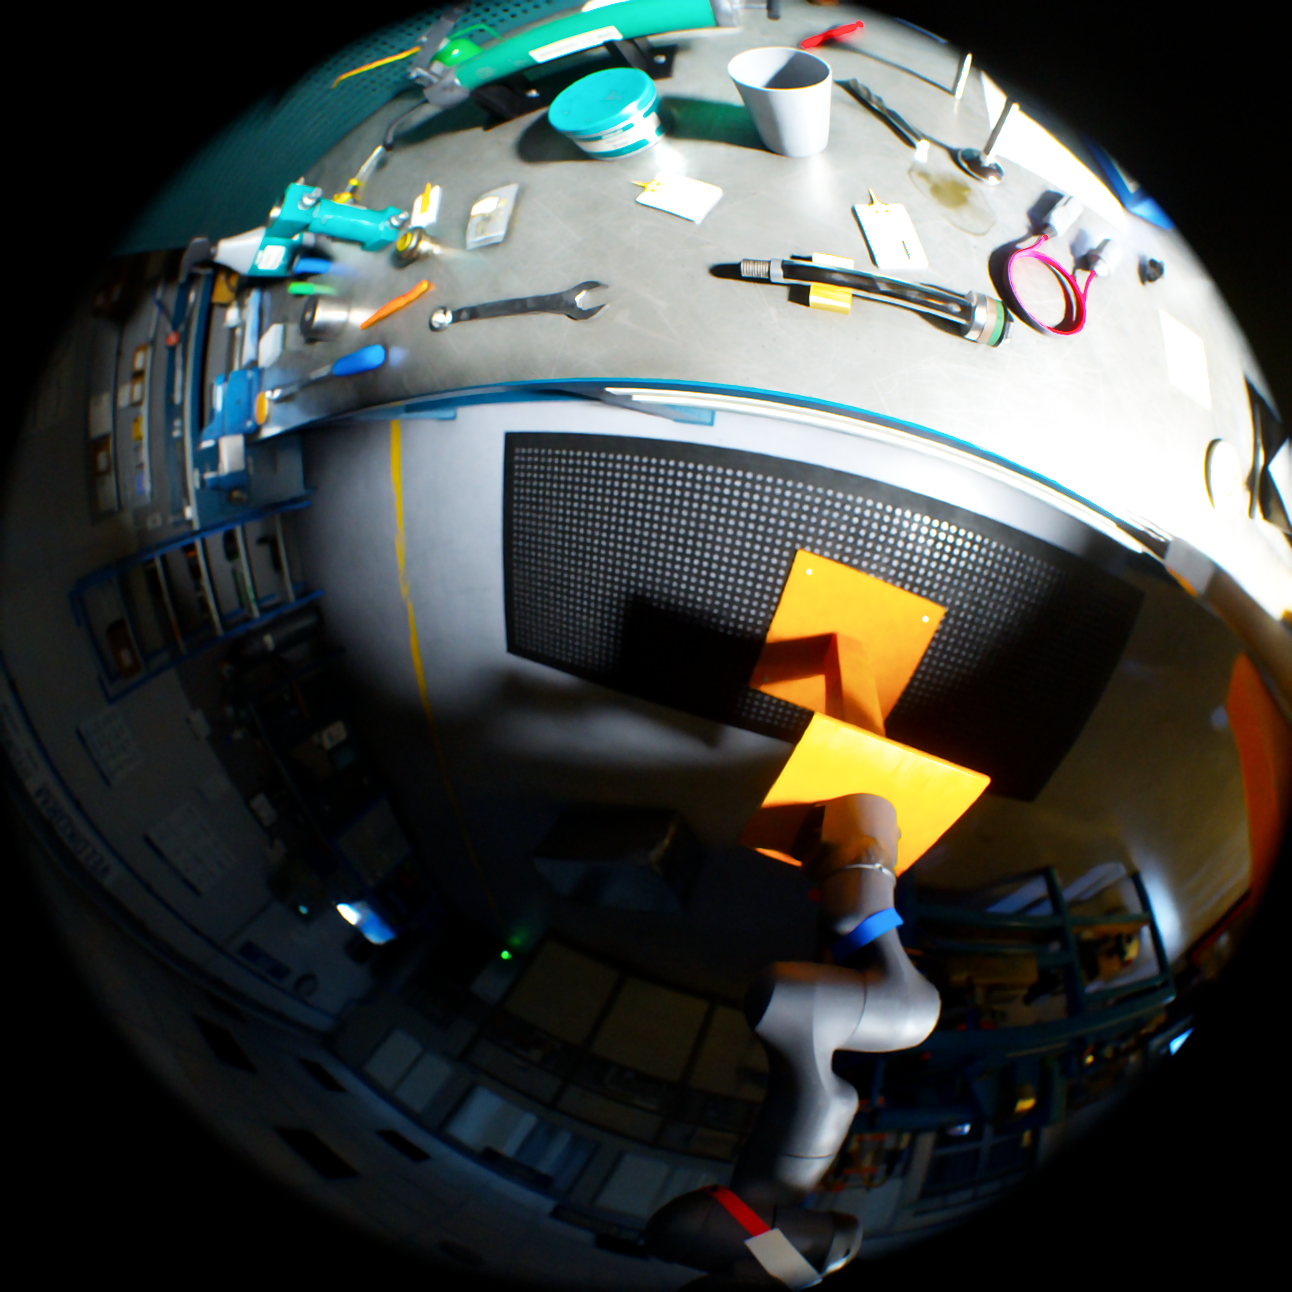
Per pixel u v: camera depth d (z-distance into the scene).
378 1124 1.287
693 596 1.315
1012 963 0.698
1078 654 0.836
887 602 1.068
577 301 0.269
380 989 3.295
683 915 1.563
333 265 0.326
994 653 0.982
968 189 0.104
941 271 0.161
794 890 1.736
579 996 2.616
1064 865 1.070
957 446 0.237
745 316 0.240
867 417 0.253
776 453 1.047
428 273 0.299
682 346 0.267
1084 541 0.725
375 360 0.353
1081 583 0.766
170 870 1.222
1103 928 0.689
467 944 4.374
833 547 1.084
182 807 1.464
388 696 2.441
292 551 2.292
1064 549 0.770
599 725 1.726
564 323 0.288
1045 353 0.151
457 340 0.327
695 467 1.143
